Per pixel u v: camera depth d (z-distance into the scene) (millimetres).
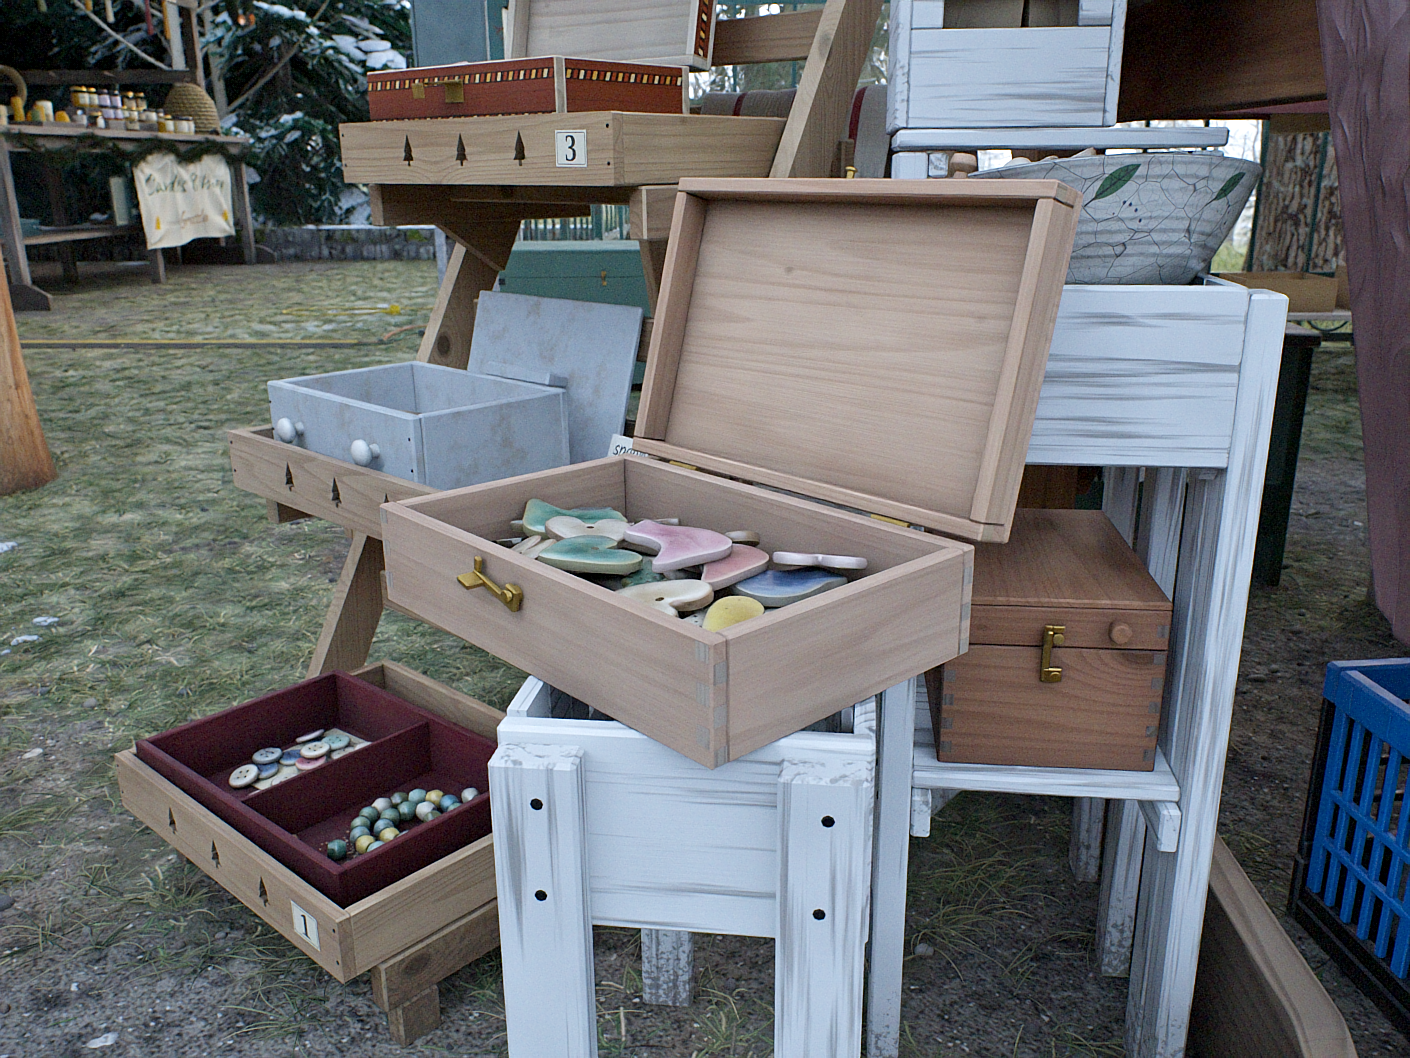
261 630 1608
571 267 3179
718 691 461
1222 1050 801
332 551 1962
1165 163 596
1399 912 863
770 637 476
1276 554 1763
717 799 507
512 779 493
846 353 659
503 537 692
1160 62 934
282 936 982
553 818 496
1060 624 714
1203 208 620
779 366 695
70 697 1410
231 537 2039
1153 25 951
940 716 741
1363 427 652
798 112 965
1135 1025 818
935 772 739
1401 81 573
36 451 2358
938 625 558
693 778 506
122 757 1012
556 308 1113
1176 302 626
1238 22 782
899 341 633
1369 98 582
